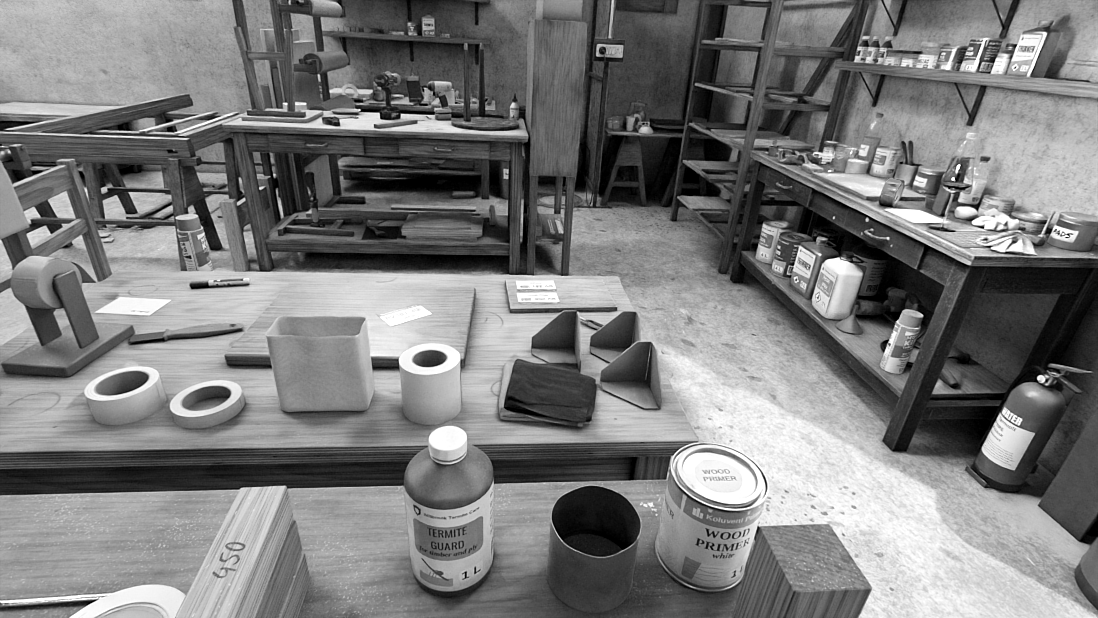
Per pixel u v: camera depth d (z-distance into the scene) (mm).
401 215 3656
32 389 962
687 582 640
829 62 3397
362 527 697
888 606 1513
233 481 939
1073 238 1792
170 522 689
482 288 1431
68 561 633
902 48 2788
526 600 618
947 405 2036
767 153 3139
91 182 3708
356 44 4909
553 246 3942
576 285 1449
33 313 1021
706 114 5338
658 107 5370
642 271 3602
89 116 3663
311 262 3462
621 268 3631
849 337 2441
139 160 3102
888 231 2109
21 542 653
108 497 719
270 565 526
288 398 926
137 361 1055
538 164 3130
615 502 657
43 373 995
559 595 620
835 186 2464
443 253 3356
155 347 1102
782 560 489
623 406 1004
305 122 3039
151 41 4768
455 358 933
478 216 3629
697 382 2460
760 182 3213
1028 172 2126
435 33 4805
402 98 4873
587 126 5346
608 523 676
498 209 4691
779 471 1972
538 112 3003
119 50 4778
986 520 1812
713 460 649
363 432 904
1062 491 1787
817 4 3527
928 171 2403
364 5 4780
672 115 5415
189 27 4745
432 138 3012
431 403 911
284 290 1305
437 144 3044
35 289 964
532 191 3199
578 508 671
